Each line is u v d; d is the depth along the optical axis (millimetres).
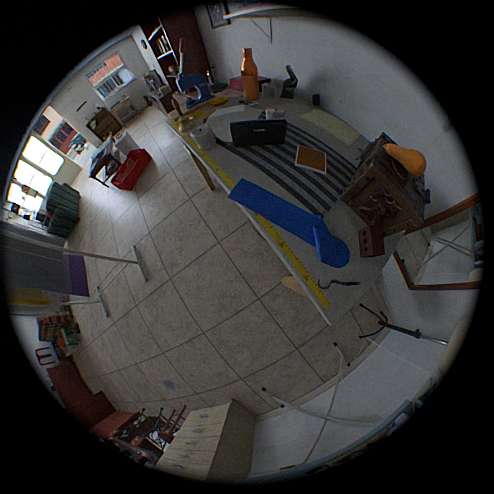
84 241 1501
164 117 1909
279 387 844
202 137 373
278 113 348
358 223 316
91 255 683
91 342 1116
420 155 109
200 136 368
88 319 1201
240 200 366
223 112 450
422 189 151
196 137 369
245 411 774
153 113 2098
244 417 691
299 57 261
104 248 1379
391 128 240
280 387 843
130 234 1347
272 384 862
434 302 291
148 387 926
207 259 1173
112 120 1900
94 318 1191
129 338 1088
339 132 390
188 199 1327
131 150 1451
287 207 347
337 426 288
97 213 1562
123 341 1085
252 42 280
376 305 886
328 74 261
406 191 163
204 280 1138
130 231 1356
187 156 1481
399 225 209
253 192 367
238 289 1092
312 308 986
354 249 304
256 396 841
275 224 344
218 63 573
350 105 320
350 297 280
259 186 370
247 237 1172
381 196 209
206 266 1162
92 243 1447
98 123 1653
